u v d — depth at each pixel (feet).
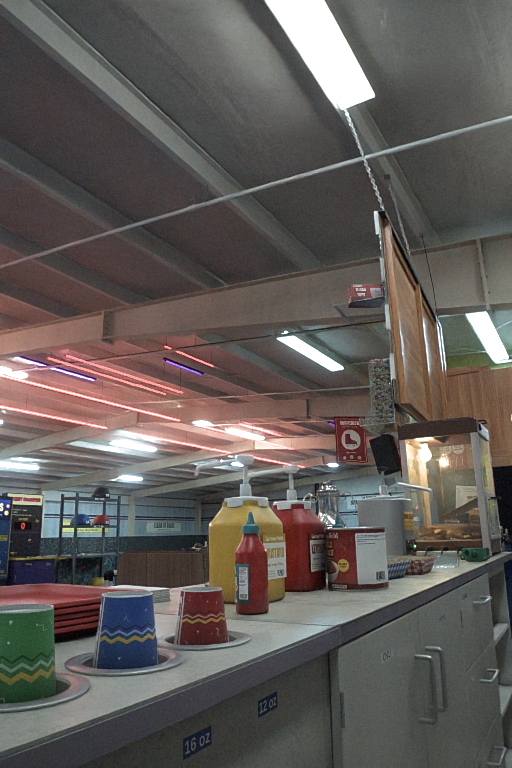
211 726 1.925
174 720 1.670
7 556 17.693
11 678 1.576
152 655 2.041
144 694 1.642
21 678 1.585
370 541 4.389
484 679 5.643
